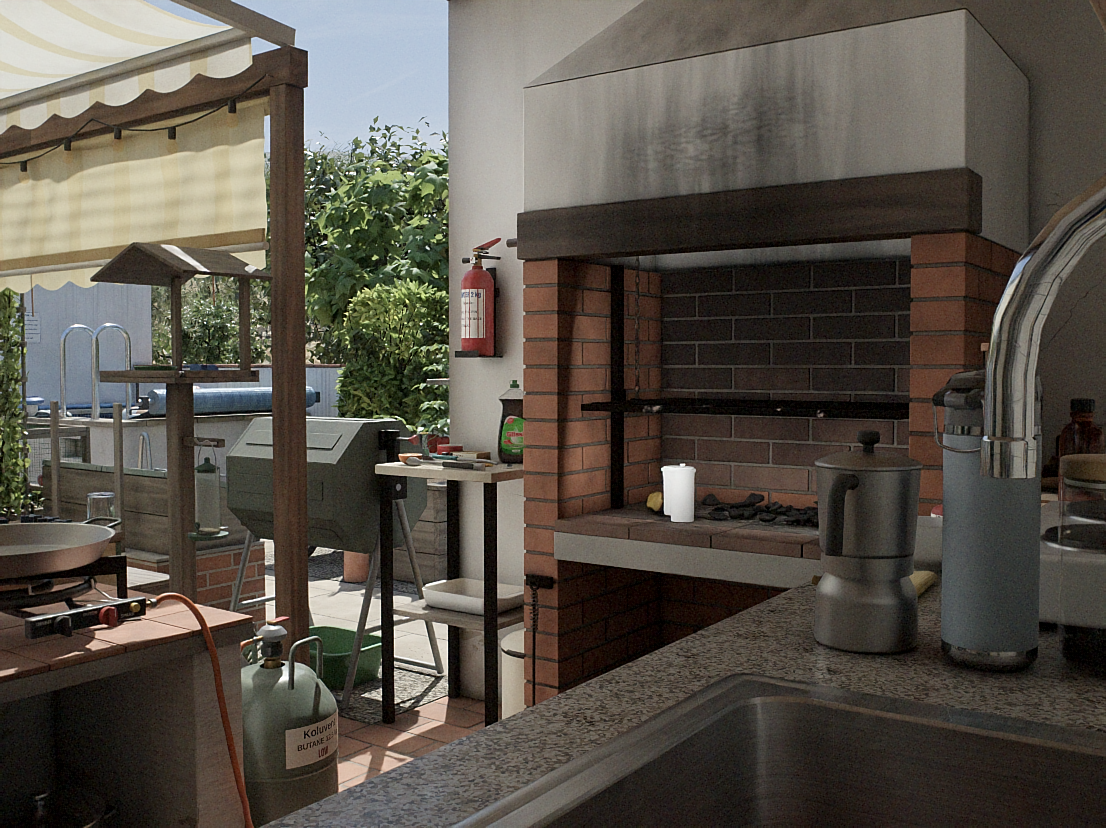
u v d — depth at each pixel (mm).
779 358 2877
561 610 2694
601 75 2551
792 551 2294
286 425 3381
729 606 2995
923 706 782
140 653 1994
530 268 2693
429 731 3352
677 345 3056
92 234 4000
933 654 937
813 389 2825
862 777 780
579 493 2749
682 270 3082
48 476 4670
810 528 2504
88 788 2367
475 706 3601
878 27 2162
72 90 3905
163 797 2199
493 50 3541
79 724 2377
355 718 3473
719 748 771
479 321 3470
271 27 3303
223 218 3564
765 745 809
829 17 2251
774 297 2879
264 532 3936
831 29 2223
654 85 2468
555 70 2660
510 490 3565
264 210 3442
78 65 3537
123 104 3840
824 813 796
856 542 939
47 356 8939
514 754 699
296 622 3423
